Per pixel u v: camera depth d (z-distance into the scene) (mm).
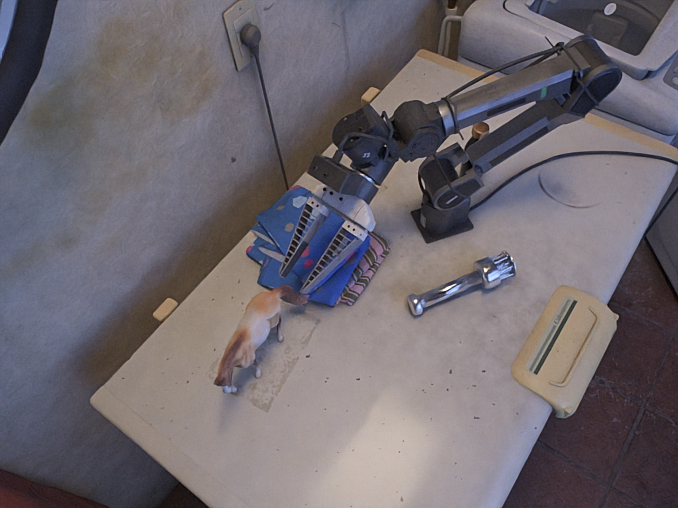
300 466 850
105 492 1366
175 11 842
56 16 693
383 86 1569
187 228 1128
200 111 993
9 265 813
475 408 882
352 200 855
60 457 1143
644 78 1262
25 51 579
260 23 1013
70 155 809
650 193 1090
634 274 2002
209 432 886
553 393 883
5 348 882
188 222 1121
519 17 1279
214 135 1057
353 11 1253
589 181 1111
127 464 1391
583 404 1763
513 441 854
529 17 1280
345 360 937
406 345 946
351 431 874
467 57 1408
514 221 1070
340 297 986
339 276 984
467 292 993
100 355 1091
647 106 1215
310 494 827
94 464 1264
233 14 937
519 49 1301
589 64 805
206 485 842
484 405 884
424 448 854
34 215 807
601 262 1012
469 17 1322
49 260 871
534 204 1089
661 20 1288
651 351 1844
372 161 835
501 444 851
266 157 1244
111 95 818
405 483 828
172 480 1666
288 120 1246
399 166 1162
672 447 1679
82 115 793
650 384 1785
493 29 1304
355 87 1434
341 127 816
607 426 1723
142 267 1068
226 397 916
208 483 843
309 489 831
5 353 887
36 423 1030
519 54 1311
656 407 1745
